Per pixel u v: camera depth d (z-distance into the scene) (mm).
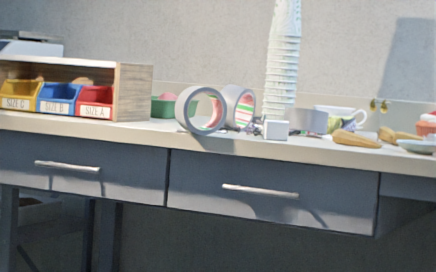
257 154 2057
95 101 2444
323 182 2043
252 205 2119
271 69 2425
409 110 2637
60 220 3048
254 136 2173
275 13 2412
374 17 2668
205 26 2889
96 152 2274
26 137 2355
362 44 2691
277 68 2412
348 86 2722
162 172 2205
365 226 2014
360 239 2759
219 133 2189
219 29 2870
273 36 2414
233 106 2214
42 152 2340
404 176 1967
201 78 2914
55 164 2277
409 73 2644
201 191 2168
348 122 2307
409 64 2641
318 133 2293
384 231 2081
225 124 2247
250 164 2110
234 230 2925
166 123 2415
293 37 2403
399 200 2167
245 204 2126
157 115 2598
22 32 2795
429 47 2613
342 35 2712
